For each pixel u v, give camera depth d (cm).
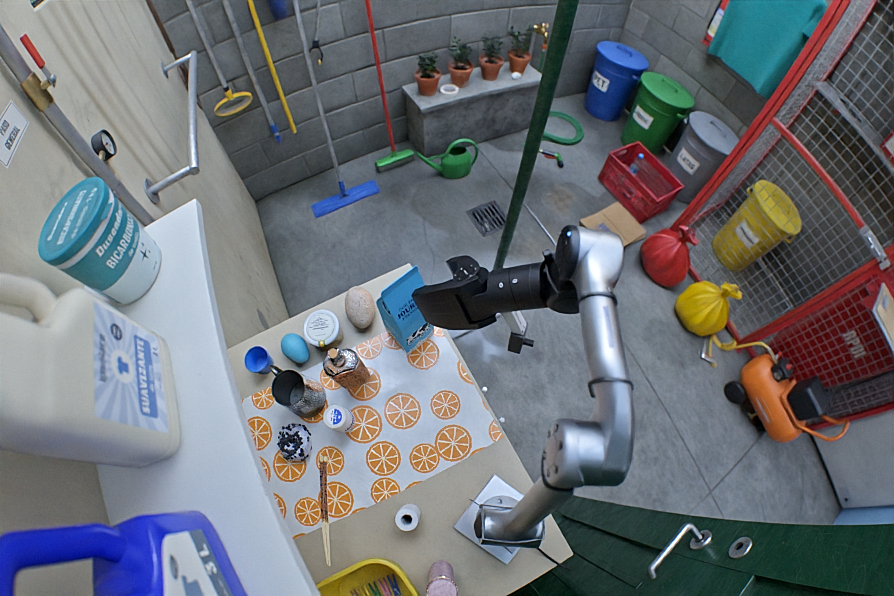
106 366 21.9
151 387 27.3
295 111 174.1
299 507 66.9
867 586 15.5
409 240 199.2
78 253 25.4
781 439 130.6
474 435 74.4
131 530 18.5
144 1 81.7
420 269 191.7
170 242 39.7
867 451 106.0
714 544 48.7
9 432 12.0
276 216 206.5
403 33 163.0
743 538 42.9
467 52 177.7
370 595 58.8
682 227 163.8
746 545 40.8
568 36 60.8
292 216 206.3
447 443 73.7
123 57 63.0
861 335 95.7
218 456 29.5
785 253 180.6
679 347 174.7
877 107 84.2
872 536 19.8
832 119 113.3
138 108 69.9
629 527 80.6
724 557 43.5
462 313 54.3
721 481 143.8
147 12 84.3
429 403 77.2
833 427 129.6
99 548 15.1
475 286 51.4
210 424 30.8
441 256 195.2
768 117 105.7
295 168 207.7
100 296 36.4
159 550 18.0
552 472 31.2
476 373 169.2
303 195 213.2
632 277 192.1
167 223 41.1
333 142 206.1
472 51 192.0
